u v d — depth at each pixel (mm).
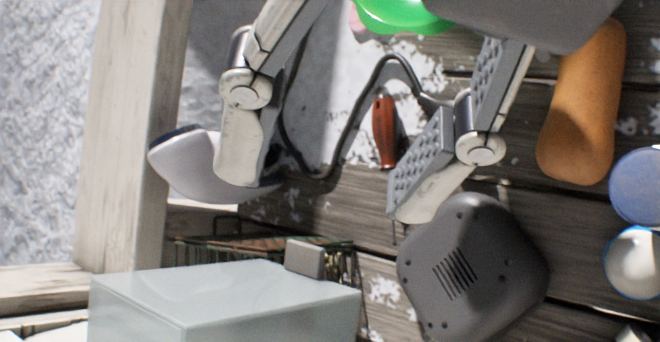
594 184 466
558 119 436
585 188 470
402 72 585
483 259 483
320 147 646
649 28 442
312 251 399
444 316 500
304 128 661
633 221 312
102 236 659
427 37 569
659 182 303
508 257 469
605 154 424
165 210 640
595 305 460
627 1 453
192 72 1204
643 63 444
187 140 558
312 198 650
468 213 501
